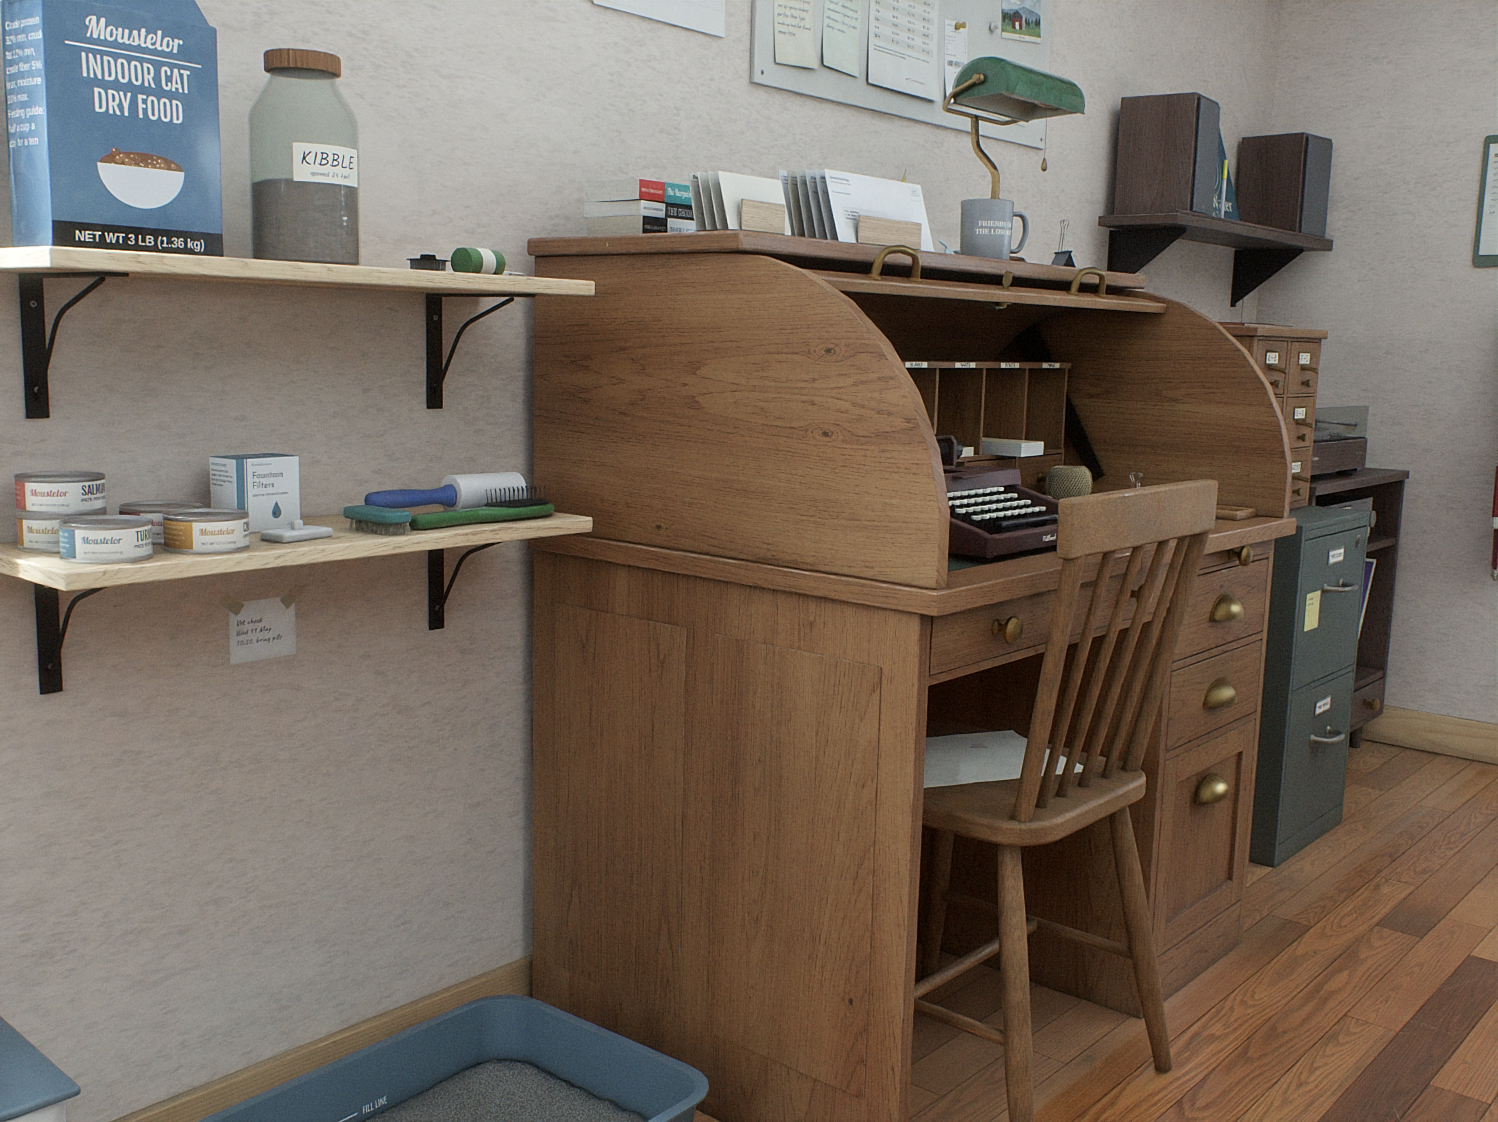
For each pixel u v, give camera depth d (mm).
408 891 2008
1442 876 2926
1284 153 3704
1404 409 3809
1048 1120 1965
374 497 1768
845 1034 1780
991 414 2576
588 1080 1904
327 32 1758
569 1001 2116
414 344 1908
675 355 1852
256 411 1746
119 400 1617
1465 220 3669
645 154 2185
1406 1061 2155
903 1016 1724
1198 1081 2080
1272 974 2444
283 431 1777
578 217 2099
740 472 1801
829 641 1737
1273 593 2890
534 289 1759
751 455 1787
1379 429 3854
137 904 1704
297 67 1578
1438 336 3737
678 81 2220
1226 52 3688
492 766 2098
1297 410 3097
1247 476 2455
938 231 2801
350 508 1687
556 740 2074
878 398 1656
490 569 2052
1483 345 3671
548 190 2050
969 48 2786
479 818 2091
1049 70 3043
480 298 1981
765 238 1778
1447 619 3792
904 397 1632
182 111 1487
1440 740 3815
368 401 1864
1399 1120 1991
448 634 2008
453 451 1977
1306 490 3198
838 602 1722
